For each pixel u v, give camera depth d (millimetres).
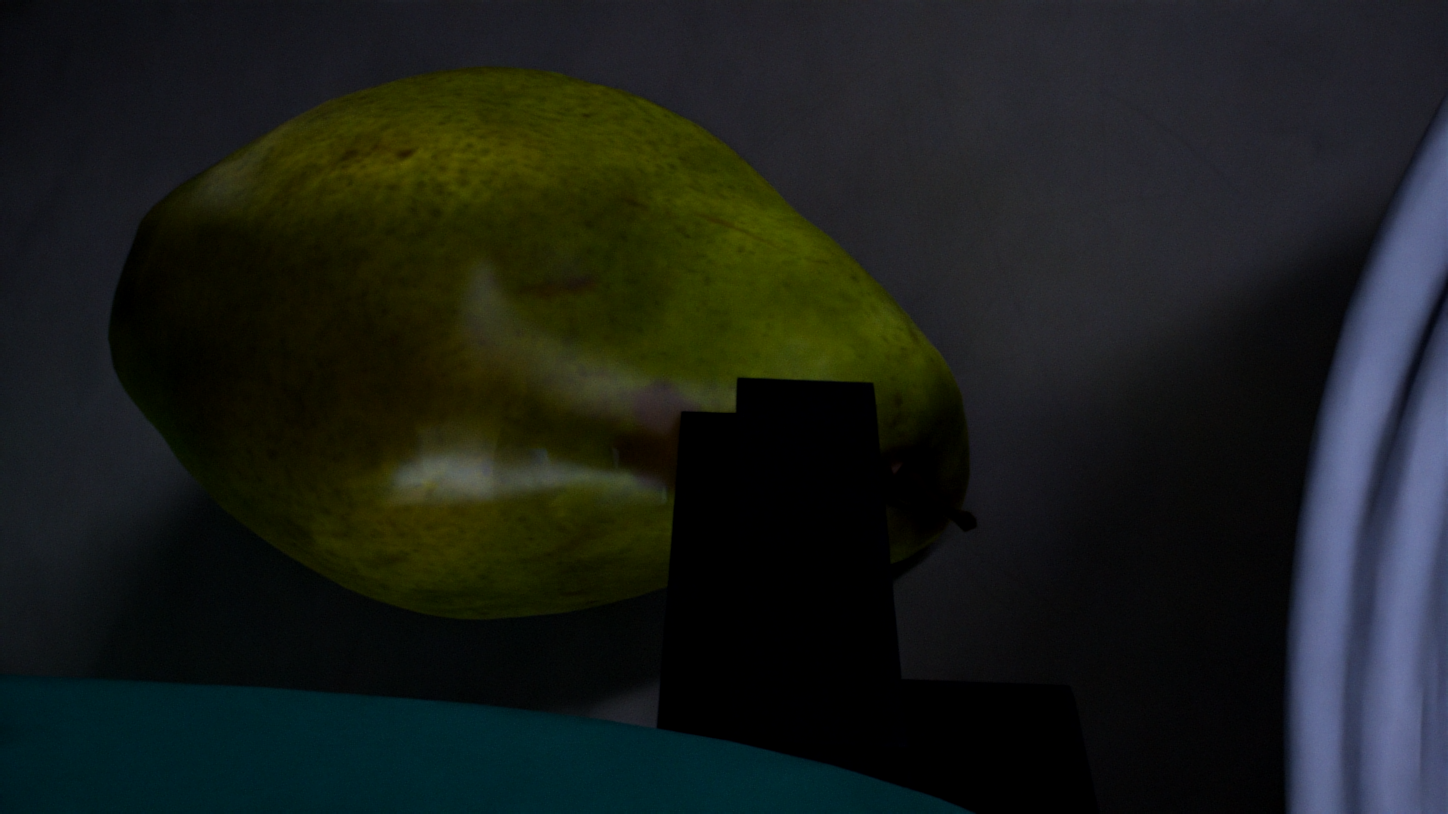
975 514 412
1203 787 379
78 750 72
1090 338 402
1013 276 413
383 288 390
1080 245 405
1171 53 398
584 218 395
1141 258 397
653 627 457
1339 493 287
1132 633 390
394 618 503
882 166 434
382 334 390
